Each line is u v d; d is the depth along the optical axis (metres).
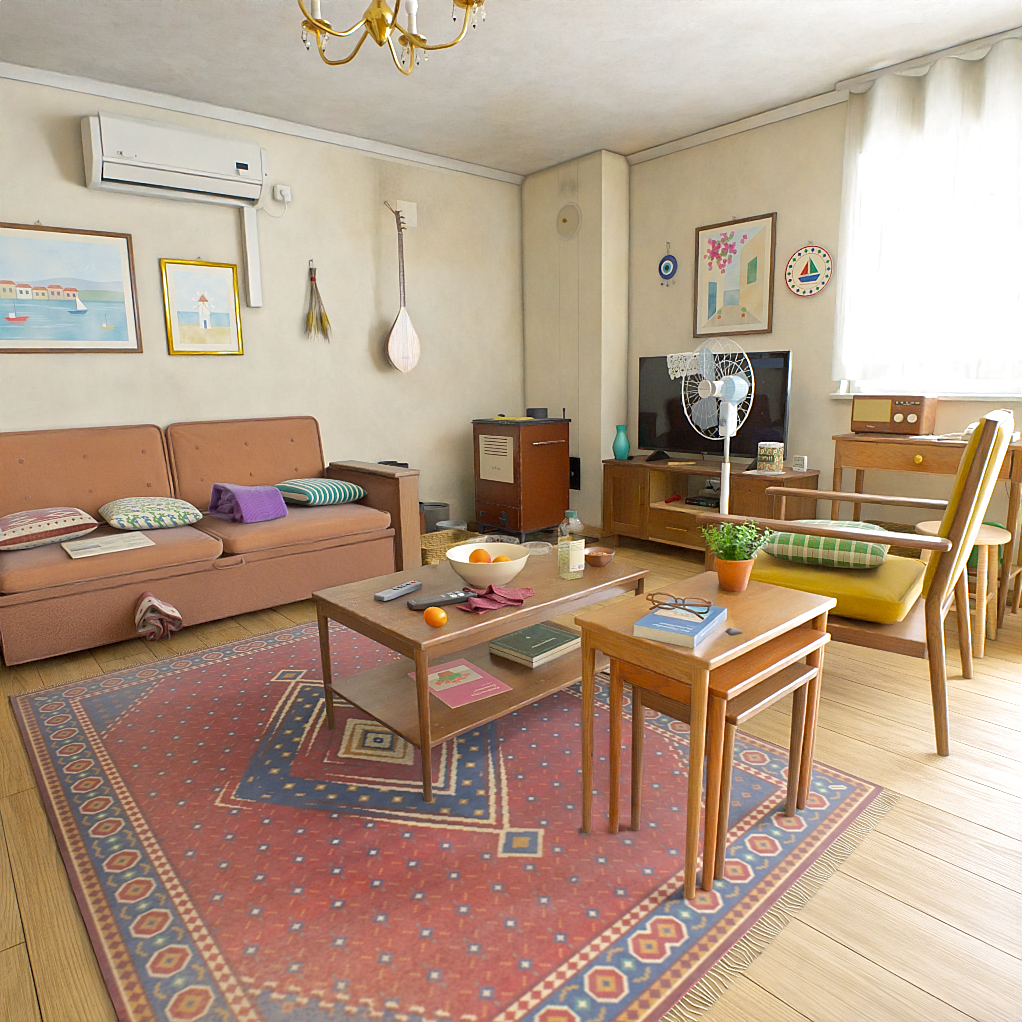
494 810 1.642
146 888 1.386
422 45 1.717
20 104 2.814
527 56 2.879
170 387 3.378
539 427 4.132
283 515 3.058
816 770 1.773
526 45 2.781
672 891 1.361
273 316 3.667
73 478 3.015
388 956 1.214
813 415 3.600
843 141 3.278
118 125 2.897
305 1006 1.112
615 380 4.435
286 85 3.098
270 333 3.670
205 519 3.180
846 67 2.985
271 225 3.591
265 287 3.617
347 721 2.096
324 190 3.752
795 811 1.605
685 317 4.110
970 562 2.884
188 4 2.387
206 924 1.290
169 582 2.697
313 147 3.676
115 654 2.670
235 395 3.593
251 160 3.284
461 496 4.672
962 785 1.692
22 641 2.390
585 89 3.224
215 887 1.390
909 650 1.837
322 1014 1.097
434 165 4.179
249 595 2.918
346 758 1.885
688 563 3.859
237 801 1.689
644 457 4.267
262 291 3.610
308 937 1.259
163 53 2.740
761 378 3.530
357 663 2.537
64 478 2.992
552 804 1.661
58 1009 1.106
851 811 1.596
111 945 1.236
